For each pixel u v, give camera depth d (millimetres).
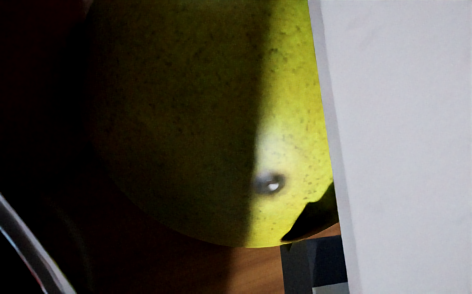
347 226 64
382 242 56
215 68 90
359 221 60
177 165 96
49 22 91
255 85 90
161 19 91
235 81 90
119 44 94
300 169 97
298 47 91
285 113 92
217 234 108
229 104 90
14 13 80
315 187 100
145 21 92
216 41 89
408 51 51
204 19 90
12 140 108
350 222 62
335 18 63
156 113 93
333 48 64
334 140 66
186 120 92
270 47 90
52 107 110
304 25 91
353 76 60
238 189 98
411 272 52
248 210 101
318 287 97
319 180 100
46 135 117
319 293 95
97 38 99
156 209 107
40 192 139
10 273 85
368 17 57
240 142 93
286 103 91
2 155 111
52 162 130
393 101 53
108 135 101
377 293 58
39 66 95
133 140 97
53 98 108
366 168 59
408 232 52
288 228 107
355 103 60
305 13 92
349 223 63
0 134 103
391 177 54
